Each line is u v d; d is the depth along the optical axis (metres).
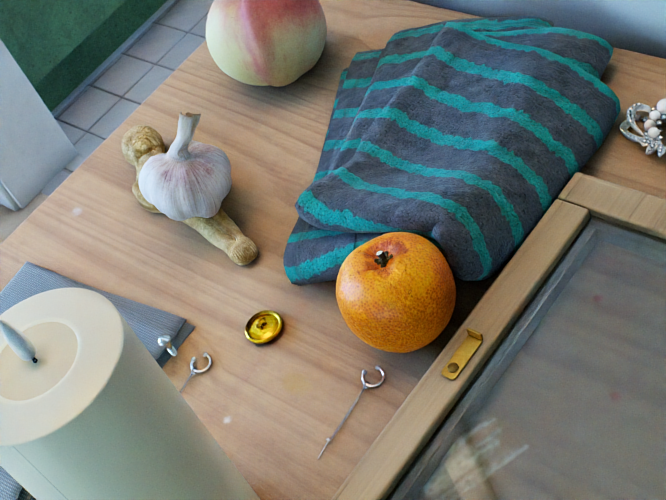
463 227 0.577
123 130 0.805
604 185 0.604
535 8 0.746
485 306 0.576
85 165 0.792
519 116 0.633
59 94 2.235
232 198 0.720
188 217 0.680
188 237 0.709
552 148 0.623
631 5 0.688
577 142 0.628
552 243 0.589
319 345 0.617
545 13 0.743
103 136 2.144
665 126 0.643
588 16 0.719
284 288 0.654
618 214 0.588
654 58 0.682
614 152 0.642
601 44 0.677
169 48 2.270
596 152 0.647
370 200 0.610
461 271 0.580
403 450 0.535
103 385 0.417
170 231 0.718
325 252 0.624
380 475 0.530
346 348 0.610
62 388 0.420
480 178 0.602
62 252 0.738
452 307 0.571
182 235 0.712
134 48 2.311
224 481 0.502
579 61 0.667
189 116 0.656
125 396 0.429
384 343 0.566
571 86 0.649
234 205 0.715
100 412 0.419
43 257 0.741
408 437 0.539
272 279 0.662
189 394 0.624
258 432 0.591
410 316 0.552
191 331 0.654
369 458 0.538
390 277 0.553
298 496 0.558
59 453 0.419
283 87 0.779
